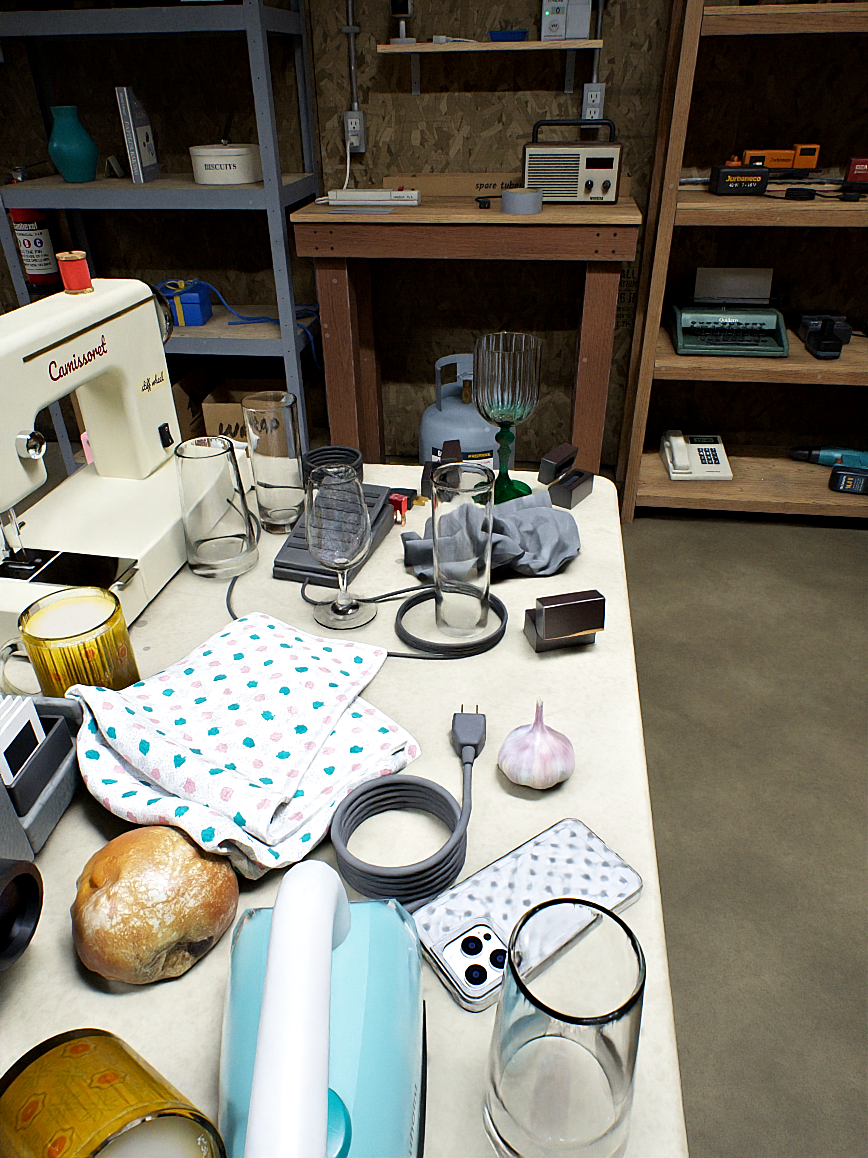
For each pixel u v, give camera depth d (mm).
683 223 2037
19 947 466
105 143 2529
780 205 1985
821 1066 1147
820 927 1332
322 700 672
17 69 2451
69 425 3098
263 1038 326
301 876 392
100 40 2377
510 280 2573
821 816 1528
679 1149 413
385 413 2881
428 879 523
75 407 2645
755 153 2170
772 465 2585
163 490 933
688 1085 1128
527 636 781
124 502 909
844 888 1394
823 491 2422
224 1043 410
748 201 2013
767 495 2405
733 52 2171
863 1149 1059
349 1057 379
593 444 2358
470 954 491
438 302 2643
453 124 2360
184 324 2495
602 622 742
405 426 2897
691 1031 1192
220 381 2907
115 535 844
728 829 1505
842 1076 1135
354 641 784
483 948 494
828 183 2196
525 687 721
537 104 2302
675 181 1990
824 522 2507
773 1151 1058
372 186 2483
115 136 2513
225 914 504
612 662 750
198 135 2477
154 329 936
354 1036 388
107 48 2385
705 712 1779
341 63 2318
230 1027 408
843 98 2191
